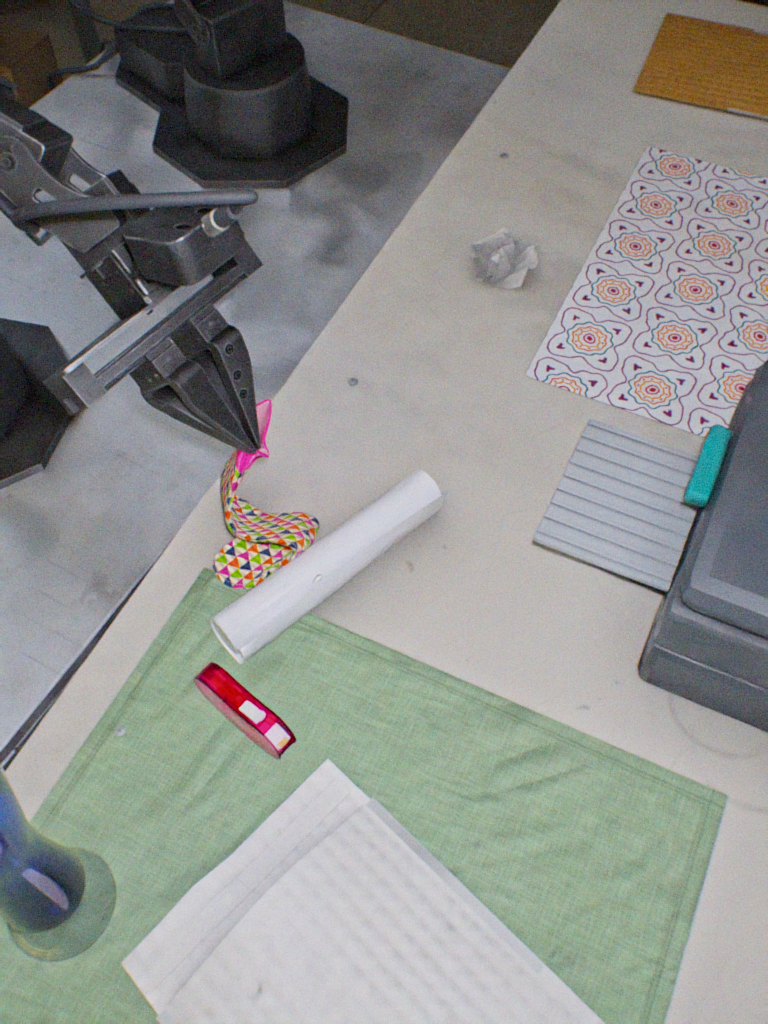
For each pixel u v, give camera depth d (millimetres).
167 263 478
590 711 608
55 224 528
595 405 753
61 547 730
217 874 546
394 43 1125
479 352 786
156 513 747
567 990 515
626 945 530
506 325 803
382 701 612
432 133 1025
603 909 540
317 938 512
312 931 514
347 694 615
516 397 758
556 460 722
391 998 503
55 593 707
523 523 690
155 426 797
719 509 544
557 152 937
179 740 598
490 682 620
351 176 984
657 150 936
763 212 882
